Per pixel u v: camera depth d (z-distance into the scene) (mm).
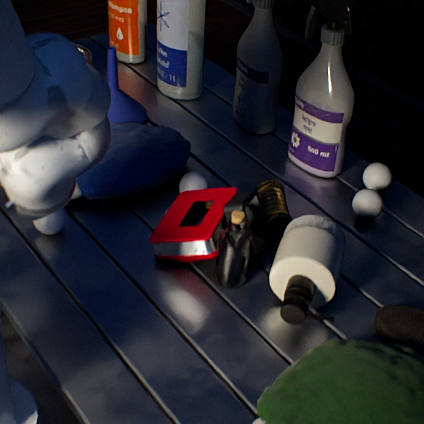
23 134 676
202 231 923
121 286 918
